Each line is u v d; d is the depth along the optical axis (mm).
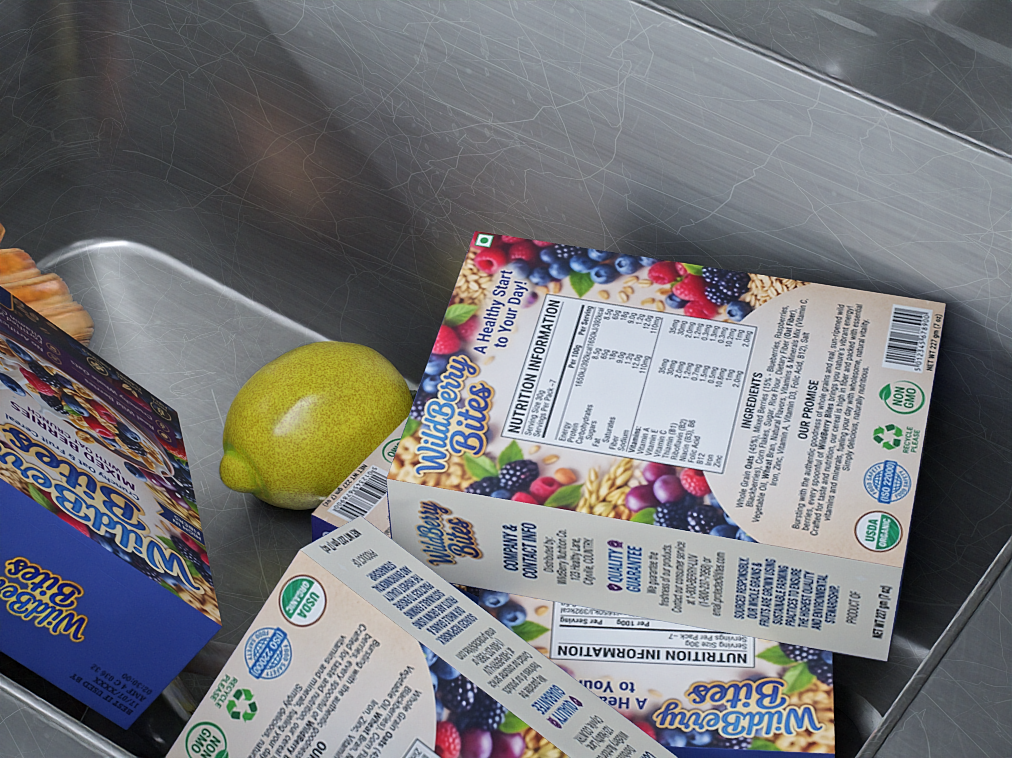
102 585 930
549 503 907
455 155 1098
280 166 1172
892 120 945
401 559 893
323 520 1057
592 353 959
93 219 1259
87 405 1039
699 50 981
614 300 979
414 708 846
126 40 1180
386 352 1207
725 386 945
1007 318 968
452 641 857
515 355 959
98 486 971
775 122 979
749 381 947
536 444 927
